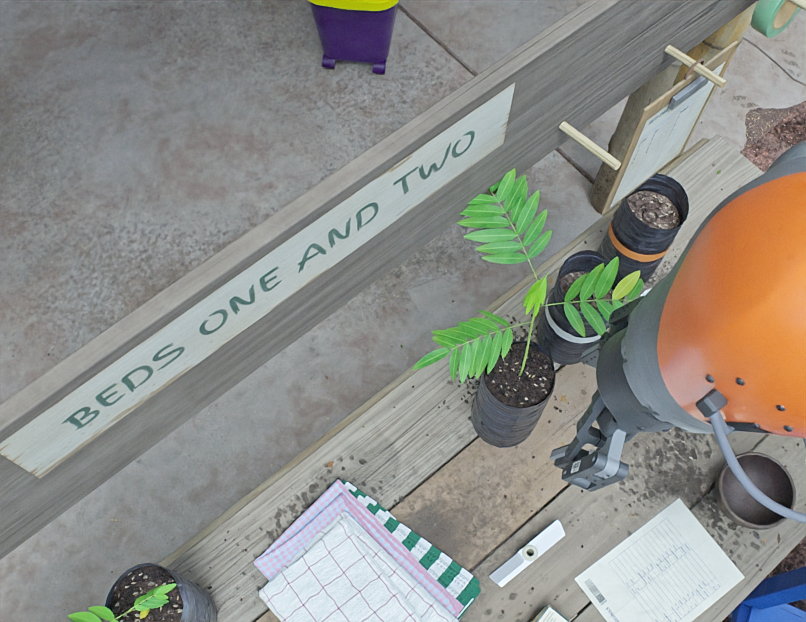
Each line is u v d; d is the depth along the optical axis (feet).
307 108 7.030
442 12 7.449
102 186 6.729
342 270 2.567
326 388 6.055
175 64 7.219
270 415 5.974
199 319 2.188
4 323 6.254
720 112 7.024
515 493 3.724
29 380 6.076
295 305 2.527
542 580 3.574
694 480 3.740
